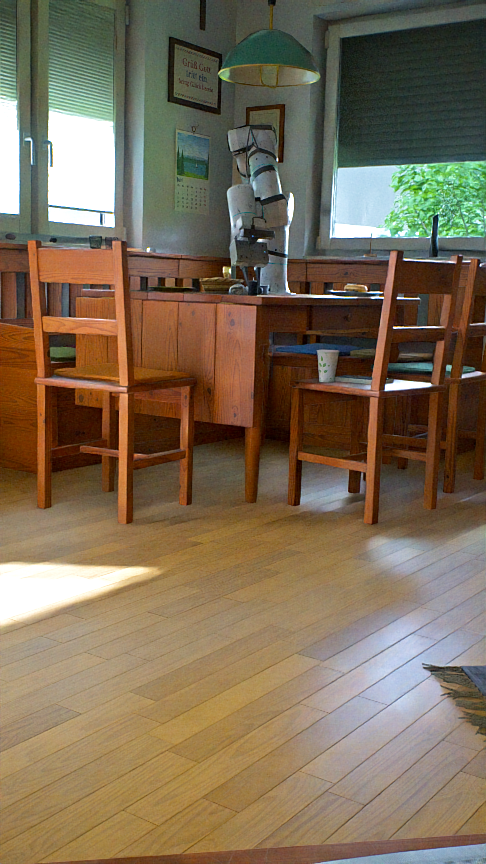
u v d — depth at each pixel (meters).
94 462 4.199
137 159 5.029
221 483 3.893
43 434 3.331
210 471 4.133
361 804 1.508
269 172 3.698
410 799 1.528
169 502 3.530
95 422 4.175
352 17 5.256
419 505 3.607
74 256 3.130
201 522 3.250
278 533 3.137
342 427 4.783
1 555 2.793
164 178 5.155
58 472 4.012
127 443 3.149
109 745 1.674
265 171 3.698
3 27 4.335
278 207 3.629
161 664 2.035
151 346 3.622
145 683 1.937
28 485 3.743
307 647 2.156
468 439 4.827
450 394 3.785
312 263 5.279
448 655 2.135
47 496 3.371
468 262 4.754
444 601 2.504
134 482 3.860
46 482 3.359
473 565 2.841
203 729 1.745
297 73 4.101
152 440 4.504
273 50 3.785
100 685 1.920
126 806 1.482
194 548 2.930
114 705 1.832
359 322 4.052
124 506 3.182
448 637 2.245
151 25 4.945
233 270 5.692
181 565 2.750
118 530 3.112
